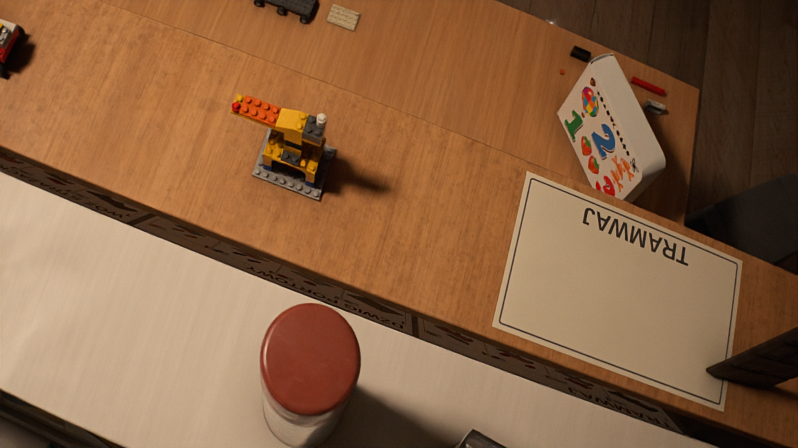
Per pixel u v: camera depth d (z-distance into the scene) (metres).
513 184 0.732
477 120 1.249
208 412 0.631
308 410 0.472
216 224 0.679
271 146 0.674
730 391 0.702
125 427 0.617
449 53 1.279
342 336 0.488
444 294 0.690
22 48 0.703
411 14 1.292
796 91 2.305
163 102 0.706
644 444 0.675
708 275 0.734
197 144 0.699
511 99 1.270
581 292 0.709
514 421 0.665
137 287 0.653
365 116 0.731
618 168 1.152
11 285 0.636
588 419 0.675
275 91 0.725
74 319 0.636
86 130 0.688
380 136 0.727
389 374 0.662
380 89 1.241
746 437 0.706
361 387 0.656
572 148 1.260
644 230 0.738
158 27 0.729
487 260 0.705
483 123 1.249
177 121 0.703
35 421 0.999
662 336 0.708
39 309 0.634
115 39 0.719
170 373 0.636
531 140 1.253
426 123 0.738
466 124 1.244
